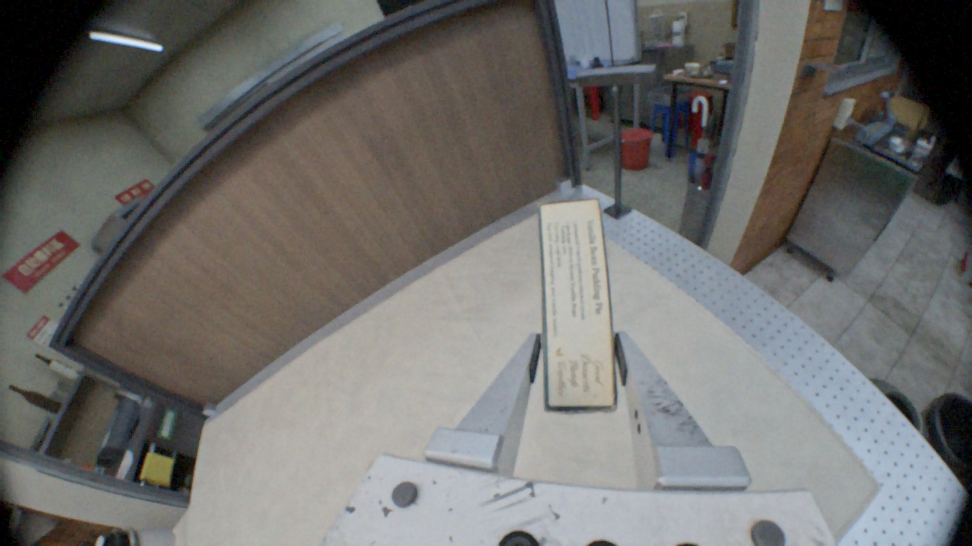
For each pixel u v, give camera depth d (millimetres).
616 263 599
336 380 697
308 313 808
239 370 825
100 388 1084
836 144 670
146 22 932
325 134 508
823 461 265
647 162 2033
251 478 610
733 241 993
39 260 817
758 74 517
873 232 691
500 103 603
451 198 747
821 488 250
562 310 125
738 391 371
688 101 1808
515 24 469
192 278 566
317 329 863
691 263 532
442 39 454
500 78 556
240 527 533
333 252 713
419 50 456
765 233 1031
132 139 1763
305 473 564
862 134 569
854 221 757
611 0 1435
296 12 1922
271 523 514
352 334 783
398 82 491
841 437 266
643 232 627
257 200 534
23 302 696
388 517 52
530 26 480
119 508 652
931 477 163
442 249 855
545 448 437
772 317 406
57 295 925
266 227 586
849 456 248
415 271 851
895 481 195
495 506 51
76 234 1112
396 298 804
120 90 1361
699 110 1792
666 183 1874
